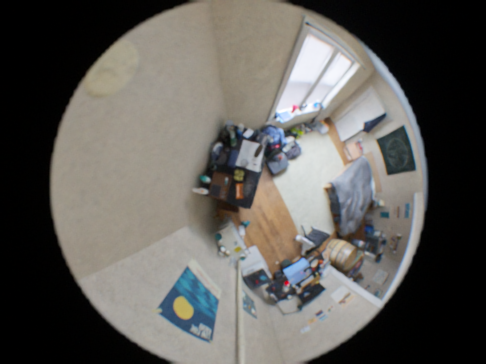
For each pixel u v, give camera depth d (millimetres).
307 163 2303
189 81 349
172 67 206
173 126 426
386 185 1145
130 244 281
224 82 653
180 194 722
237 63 491
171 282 389
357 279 1246
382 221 1331
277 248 2116
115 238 199
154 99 241
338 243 1754
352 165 1841
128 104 151
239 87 769
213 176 1011
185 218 906
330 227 2144
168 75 221
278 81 801
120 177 225
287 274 1399
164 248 531
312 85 1017
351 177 1623
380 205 1375
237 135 1078
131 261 253
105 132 117
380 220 1441
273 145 1838
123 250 231
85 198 82
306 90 1160
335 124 2430
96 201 127
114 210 208
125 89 106
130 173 270
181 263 585
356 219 1520
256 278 1312
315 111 1888
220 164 1043
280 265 2068
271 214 2191
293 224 2168
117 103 110
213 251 1170
